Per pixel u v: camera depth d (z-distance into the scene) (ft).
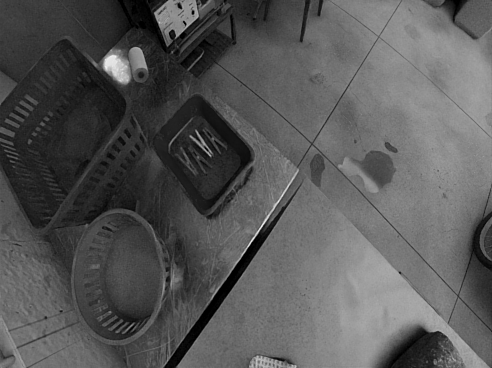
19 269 1.024
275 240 1.360
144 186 1.444
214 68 5.034
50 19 2.837
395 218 4.156
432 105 4.842
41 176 1.293
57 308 1.082
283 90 4.864
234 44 5.197
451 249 3.974
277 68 5.023
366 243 1.345
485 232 3.840
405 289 1.267
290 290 1.287
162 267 1.070
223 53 5.151
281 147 4.523
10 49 2.590
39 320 0.935
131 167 1.468
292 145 4.534
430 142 4.583
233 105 4.768
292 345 1.208
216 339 1.219
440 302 3.724
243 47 5.195
